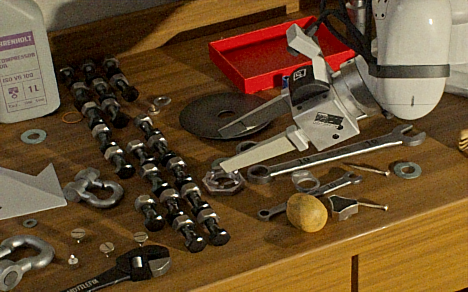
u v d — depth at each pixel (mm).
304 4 1756
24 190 1402
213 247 1298
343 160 1428
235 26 1722
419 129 1478
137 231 1328
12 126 1524
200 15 1682
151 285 1249
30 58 1471
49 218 1355
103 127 1475
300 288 1343
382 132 1476
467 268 1465
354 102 1320
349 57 1607
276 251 1287
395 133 1458
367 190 1374
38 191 1399
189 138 1483
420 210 1338
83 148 1474
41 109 1524
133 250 1279
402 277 1416
